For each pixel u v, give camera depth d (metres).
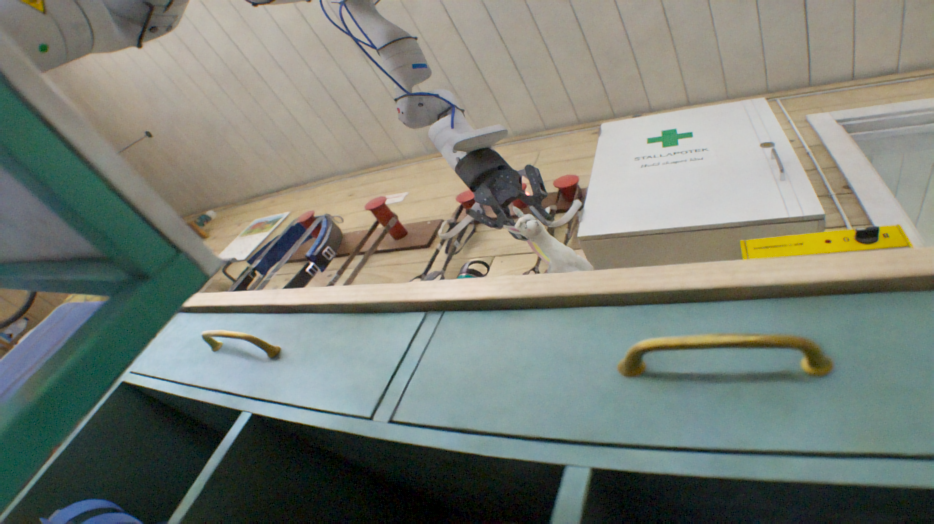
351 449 0.463
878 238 0.499
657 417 0.293
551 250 0.637
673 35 1.421
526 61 1.668
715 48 1.411
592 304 0.404
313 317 0.562
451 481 0.468
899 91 1.205
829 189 1.002
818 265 0.312
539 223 0.614
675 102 1.629
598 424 0.307
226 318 0.654
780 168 0.801
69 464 0.546
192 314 0.716
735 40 1.366
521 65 1.688
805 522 0.298
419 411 0.379
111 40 0.374
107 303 0.229
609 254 0.945
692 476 0.254
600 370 0.344
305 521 0.489
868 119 1.158
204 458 0.728
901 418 0.221
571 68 1.641
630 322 0.370
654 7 1.361
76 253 0.316
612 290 0.384
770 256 0.560
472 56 1.711
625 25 1.443
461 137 0.648
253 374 0.513
